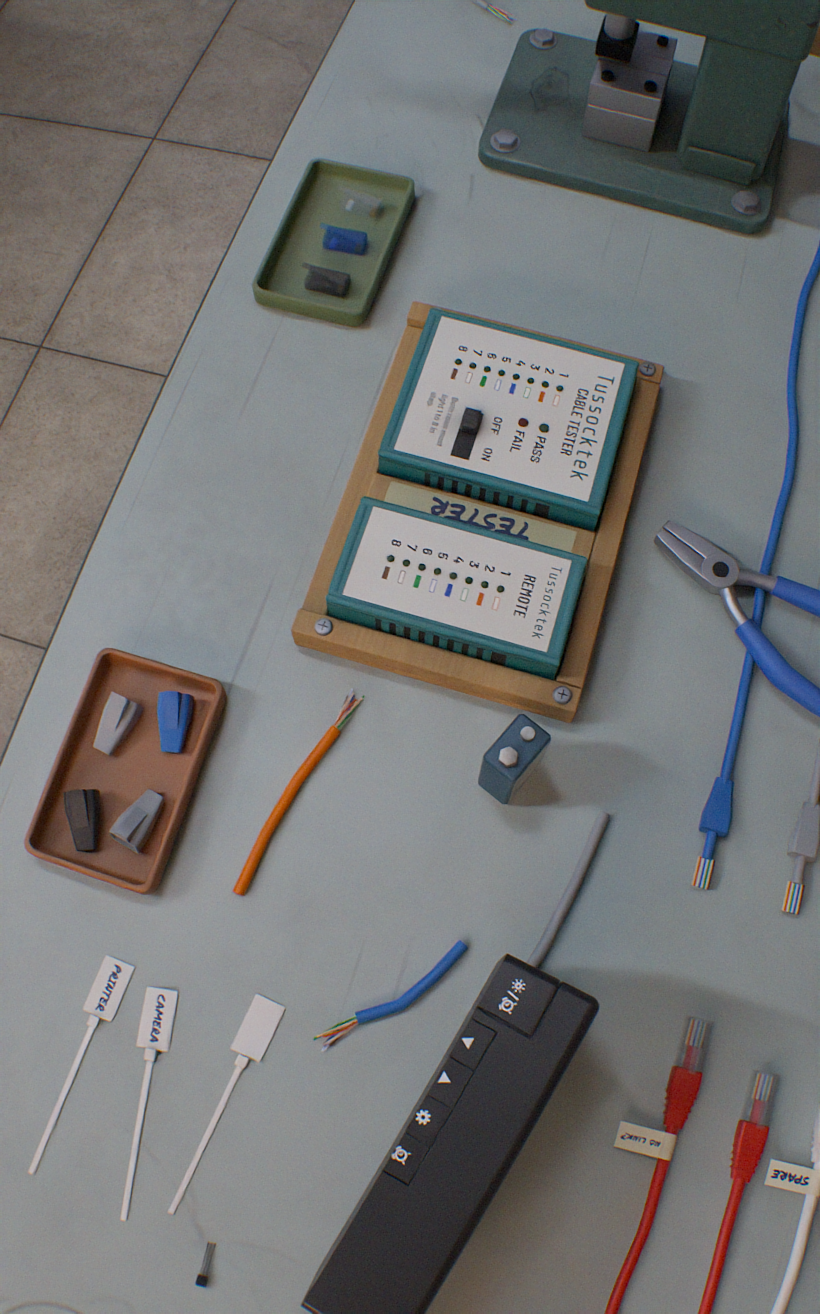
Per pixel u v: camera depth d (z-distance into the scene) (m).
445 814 0.509
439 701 0.527
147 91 1.686
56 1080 0.469
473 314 0.600
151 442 0.574
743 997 0.480
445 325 0.558
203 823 0.508
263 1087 0.469
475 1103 0.393
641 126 0.608
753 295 0.605
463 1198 0.381
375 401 0.581
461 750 0.519
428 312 0.578
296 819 0.509
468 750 0.519
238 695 0.528
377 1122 0.464
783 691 0.518
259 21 1.740
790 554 0.552
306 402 0.581
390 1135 0.462
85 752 0.516
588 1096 0.467
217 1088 0.469
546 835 0.506
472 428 0.532
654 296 0.604
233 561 0.551
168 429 0.577
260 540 0.555
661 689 0.529
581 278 0.608
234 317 0.600
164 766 0.514
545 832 0.506
